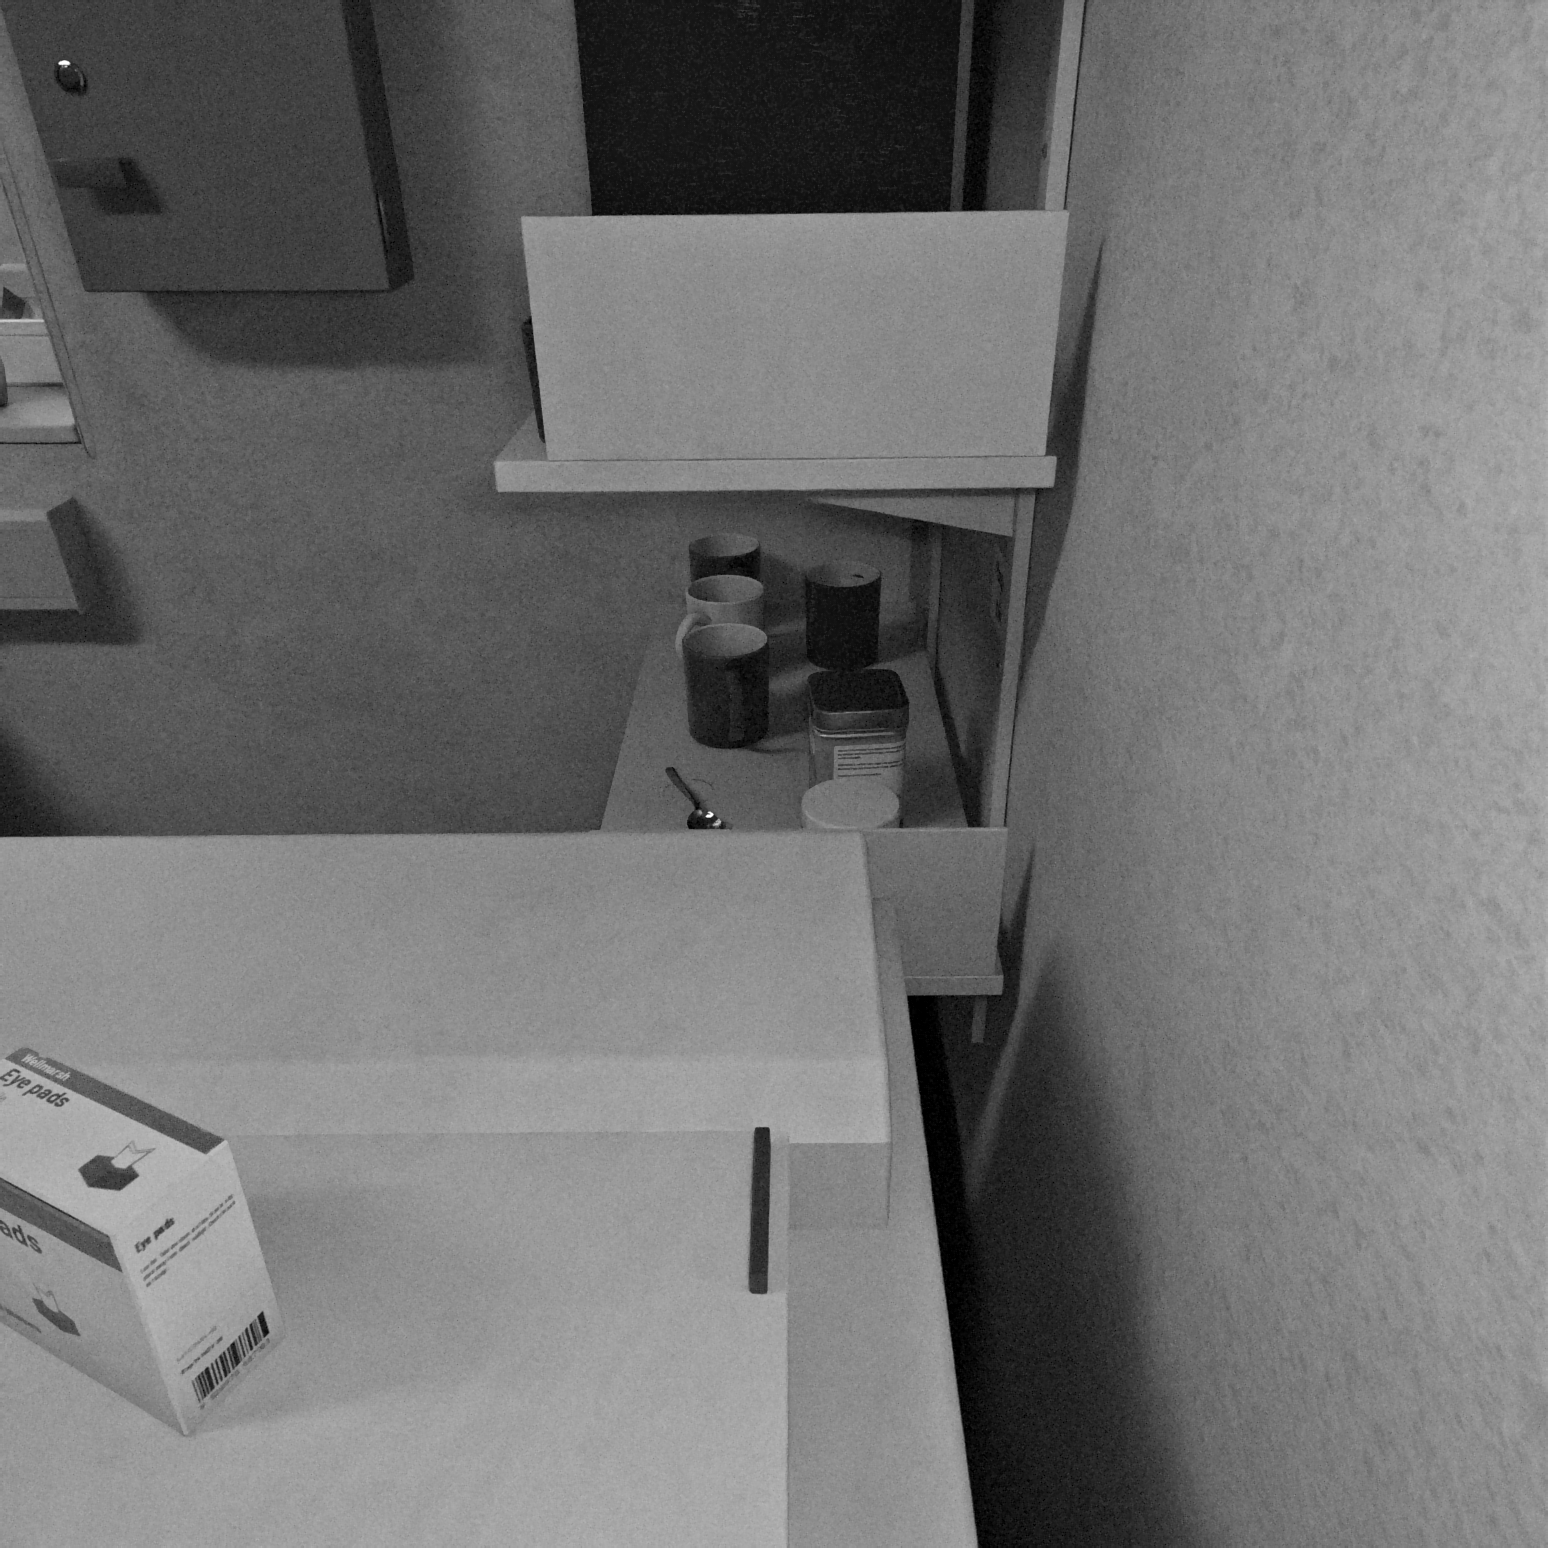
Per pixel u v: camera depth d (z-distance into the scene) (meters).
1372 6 0.327
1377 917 0.325
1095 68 0.620
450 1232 0.422
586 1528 0.333
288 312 1.278
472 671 1.486
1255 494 0.408
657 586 1.429
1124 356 0.567
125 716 1.520
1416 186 0.304
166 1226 0.333
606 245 0.598
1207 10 0.454
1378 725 0.323
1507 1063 0.267
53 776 1.564
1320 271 0.358
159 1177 0.335
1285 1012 0.386
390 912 0.566
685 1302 0.396
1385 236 0.319
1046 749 0.747
